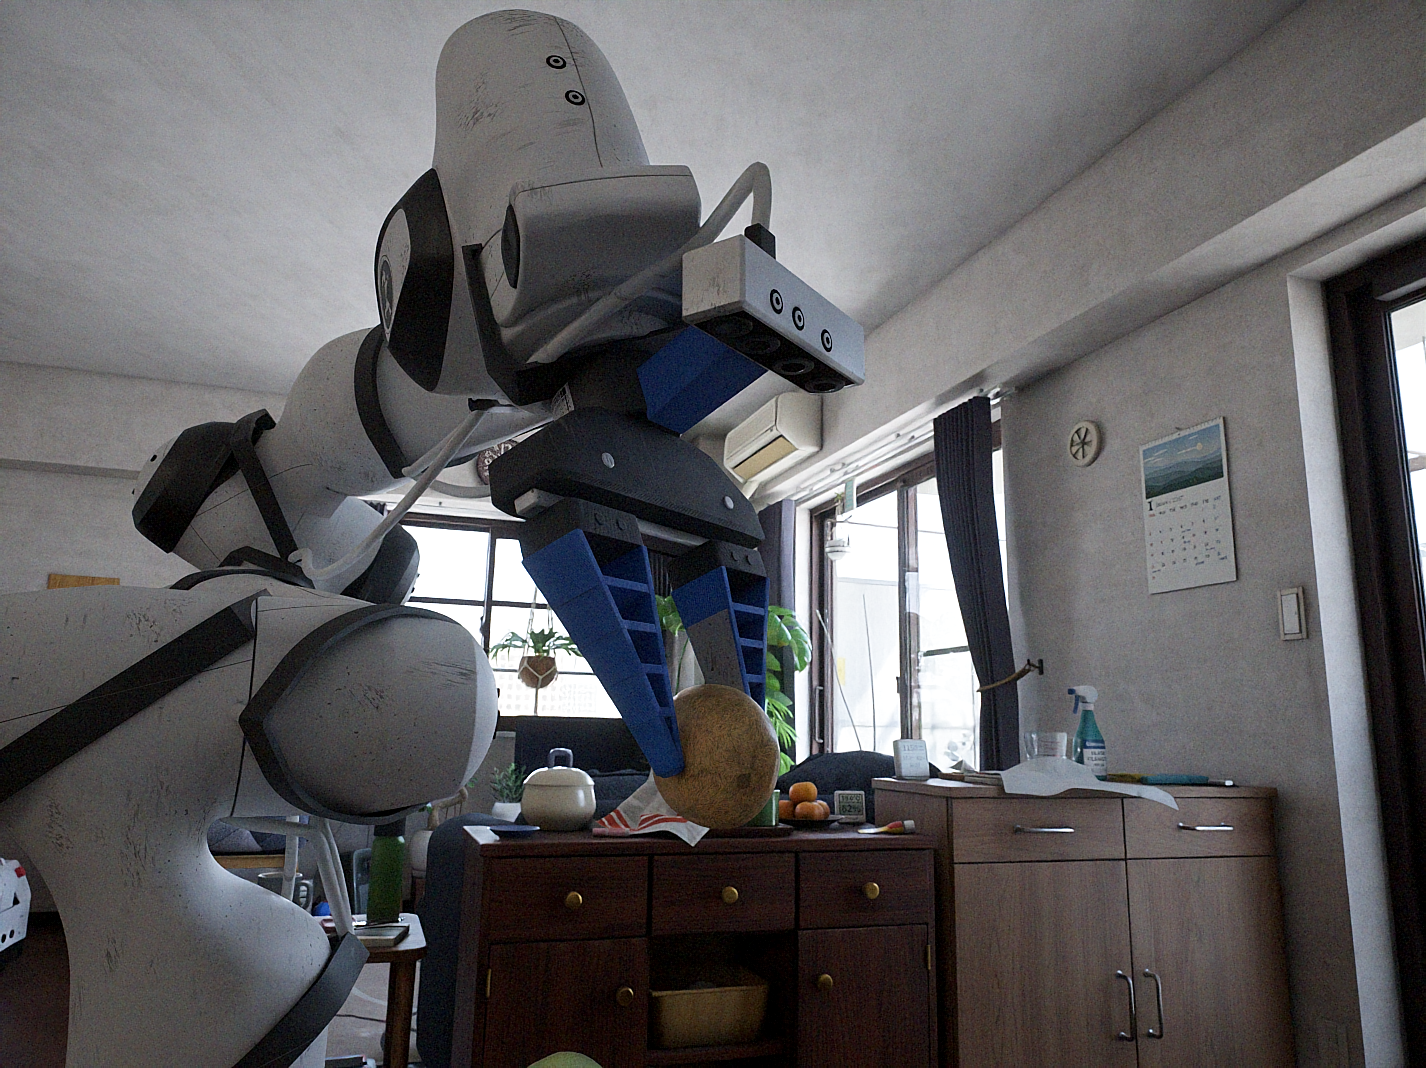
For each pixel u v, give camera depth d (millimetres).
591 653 327
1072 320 2878
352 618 494
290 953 461
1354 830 2209
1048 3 2224
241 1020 438
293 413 688
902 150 2794
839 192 3017
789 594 4825
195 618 469
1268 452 2465
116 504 4827
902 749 2332
